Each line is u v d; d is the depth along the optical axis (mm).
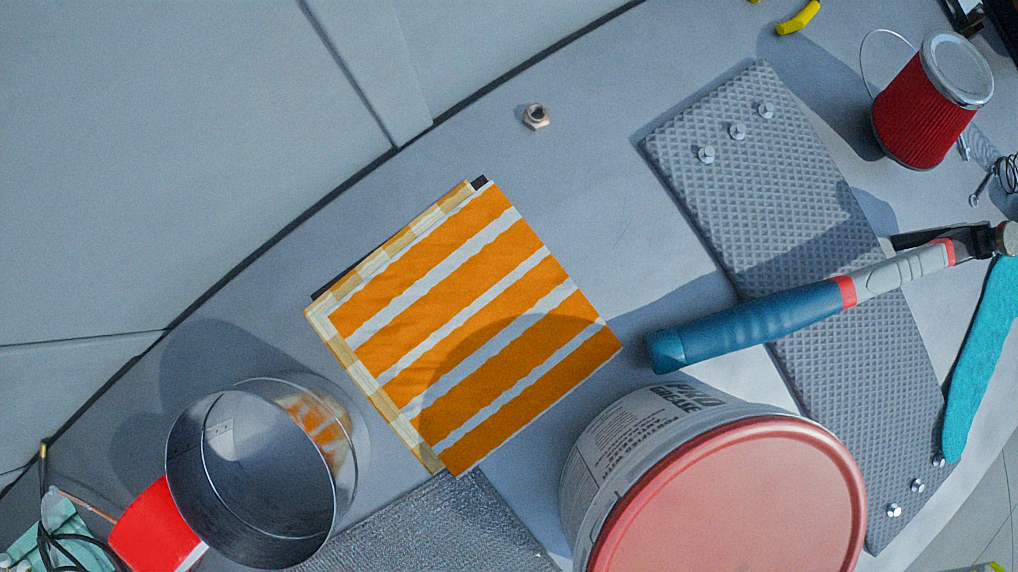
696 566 229
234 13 157
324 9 182
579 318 370
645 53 381
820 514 230
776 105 368
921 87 277
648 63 381
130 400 370
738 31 382
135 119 166
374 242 375
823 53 382
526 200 376
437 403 368
